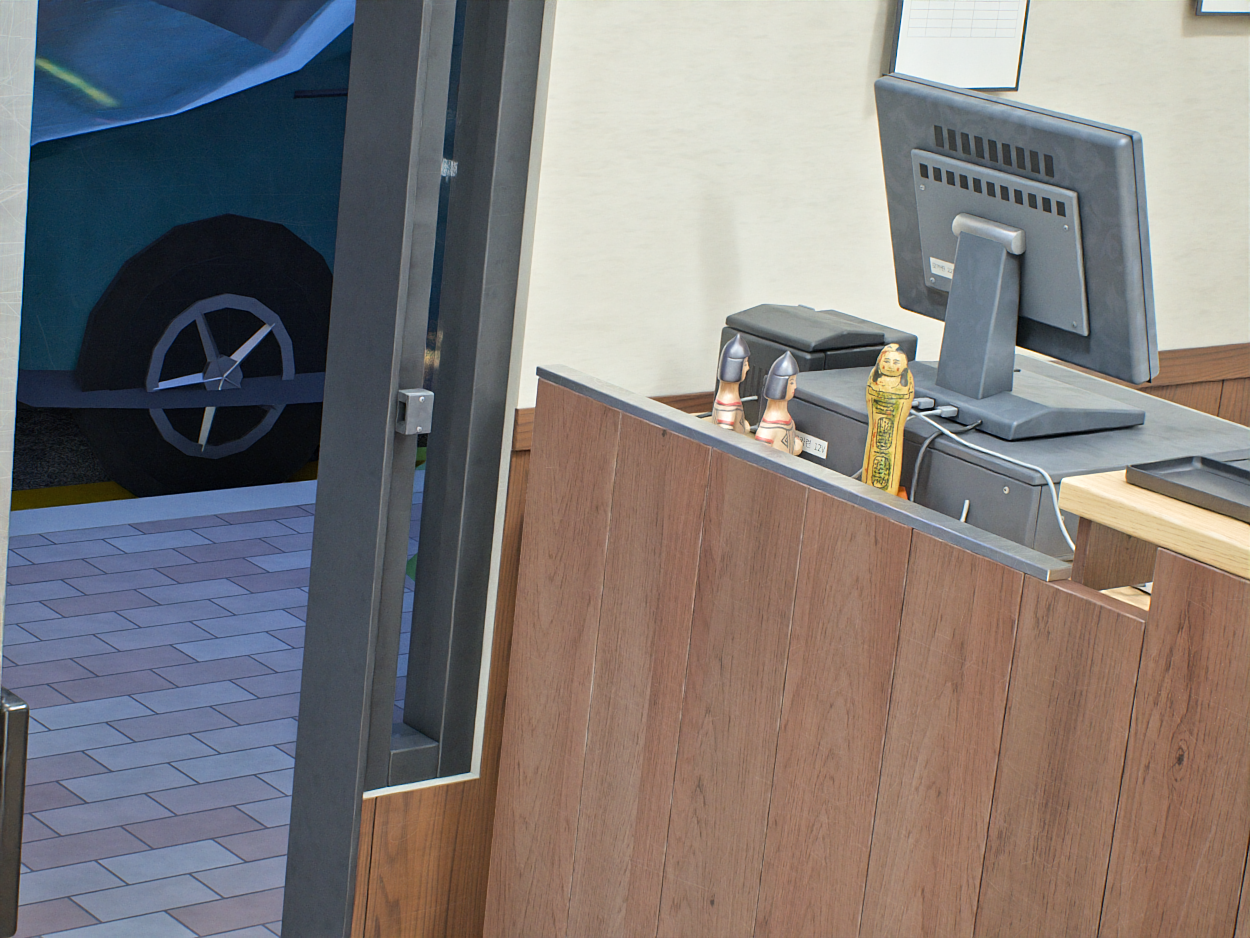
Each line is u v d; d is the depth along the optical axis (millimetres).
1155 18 4011
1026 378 3362
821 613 3080
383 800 3543
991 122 3176
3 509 1996
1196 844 2723
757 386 3486
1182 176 4127
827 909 3110
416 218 3376
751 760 3183
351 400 3446
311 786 3577
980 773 2925
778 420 3247
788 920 3158
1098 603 2790
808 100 3666
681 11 3507
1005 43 3816
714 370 3687
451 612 3559
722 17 3548
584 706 3395
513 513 3551
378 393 3403
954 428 3178
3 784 2049
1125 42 3987
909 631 2984
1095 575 2852
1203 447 3241
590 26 3431
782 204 3684
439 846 3616
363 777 3507
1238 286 4263
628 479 3301
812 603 3090
